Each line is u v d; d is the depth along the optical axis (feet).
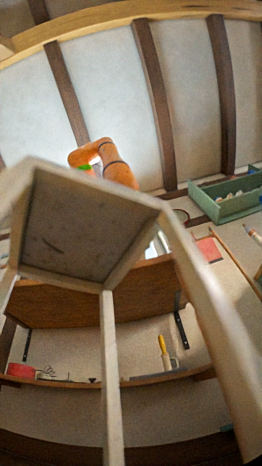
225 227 4.322
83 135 5.671
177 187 6.743
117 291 2.402
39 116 5.678
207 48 4.263
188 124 5.830
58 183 1.197
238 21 3.464
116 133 6.074
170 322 2.819
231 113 5.084
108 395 0.940
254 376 0.308
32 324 3.249
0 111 5.475
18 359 2.769
